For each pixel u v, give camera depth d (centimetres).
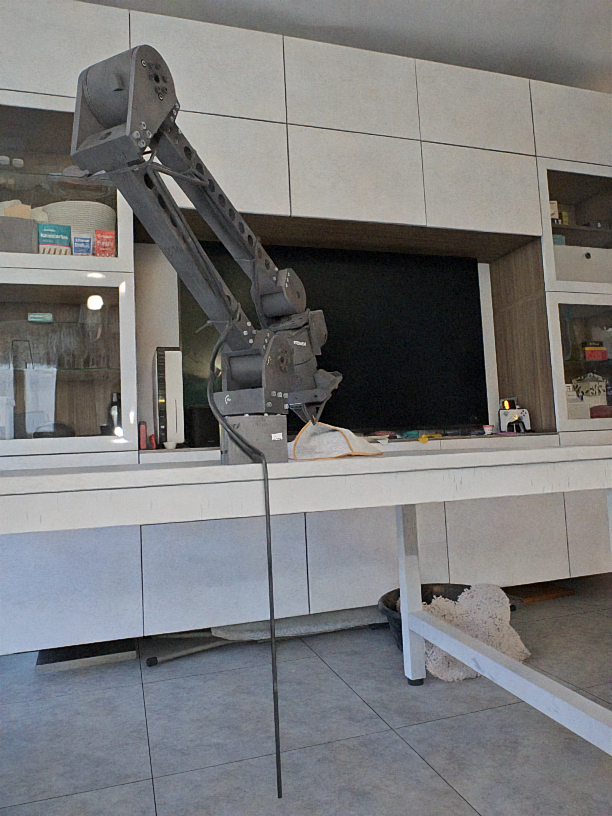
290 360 90.1
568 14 258.1
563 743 141.2
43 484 72.9
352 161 243.7
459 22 260.5
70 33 213.8
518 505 253.4
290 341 97.4
